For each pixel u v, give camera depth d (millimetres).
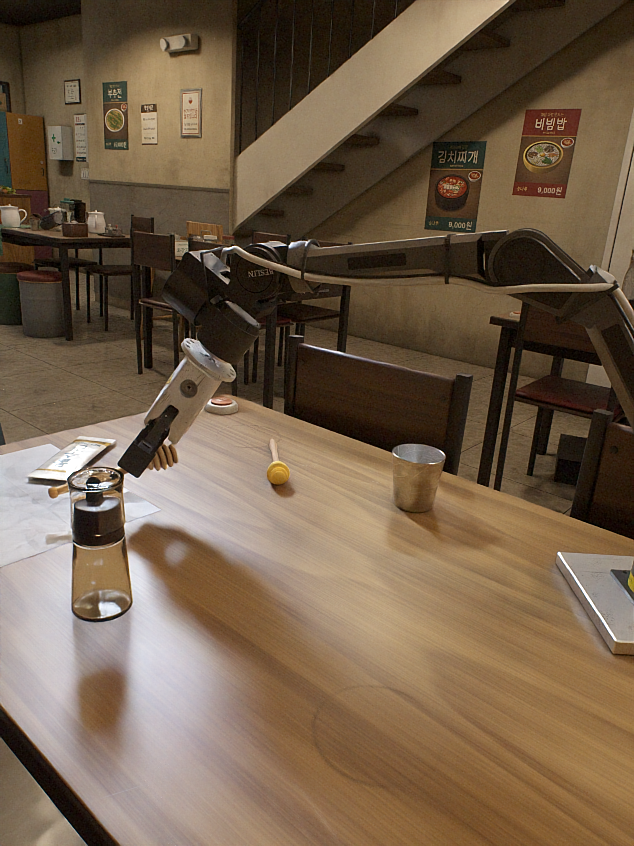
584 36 3890
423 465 847
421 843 428
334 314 3868
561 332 2269
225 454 1031
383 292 5215
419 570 744
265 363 3404
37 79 7840
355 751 496
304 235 5627
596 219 4059
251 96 5691
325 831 432
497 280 620
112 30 5279
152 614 637
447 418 1068
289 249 697
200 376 739
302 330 3674
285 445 1084
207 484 923
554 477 2835
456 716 536
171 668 568
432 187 4740
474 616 668
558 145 4112
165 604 654
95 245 4679
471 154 4496
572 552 806
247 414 1220
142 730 502
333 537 803
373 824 439
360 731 515
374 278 658
